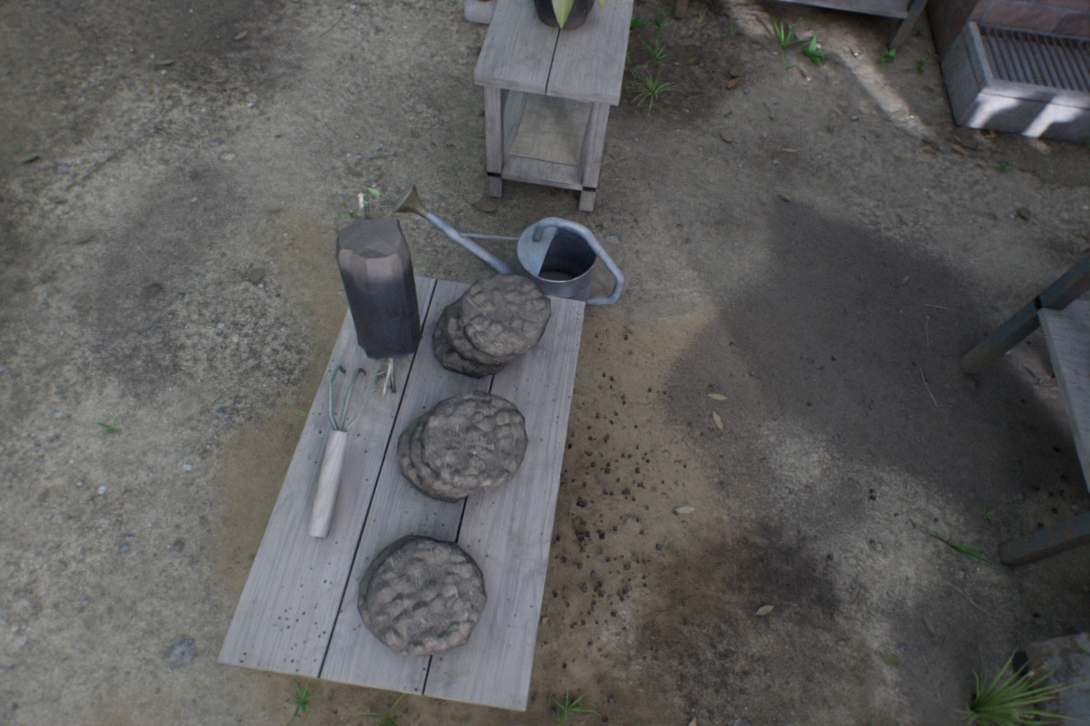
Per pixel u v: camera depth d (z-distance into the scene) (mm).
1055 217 2005
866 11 2273
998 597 1401
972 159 2116
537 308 1036
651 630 1316
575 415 1547
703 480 1486
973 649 1344
